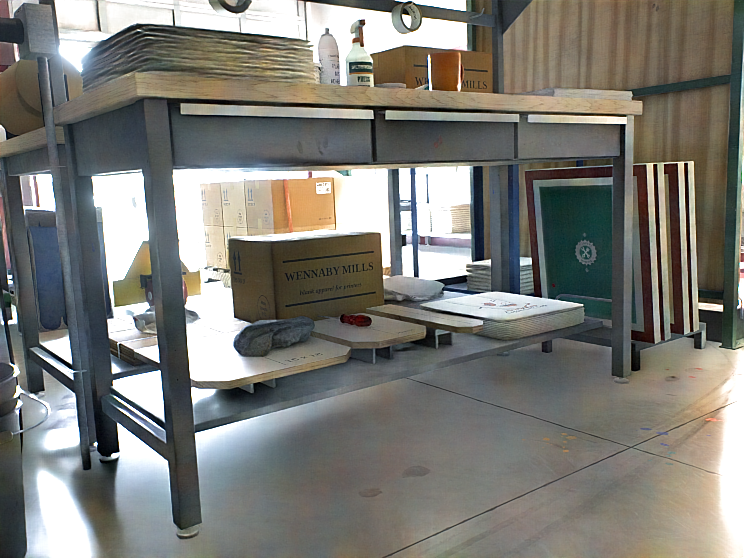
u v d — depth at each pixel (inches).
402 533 54.73
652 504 57.88
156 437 58.36
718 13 102.35
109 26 277.65
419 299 112.76
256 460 70.52
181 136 52.70
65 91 67.29
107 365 70.69
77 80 75.42
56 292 142.49
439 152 68.41
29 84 72.71
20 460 53.36
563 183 100.26
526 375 96.15
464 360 77.01
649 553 50.60
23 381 104.90
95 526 58.34
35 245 139.40
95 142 61.68
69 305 67.76
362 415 82.59
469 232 248.66
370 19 305.32
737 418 76.73
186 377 54.12
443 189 281.59
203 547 54.04
